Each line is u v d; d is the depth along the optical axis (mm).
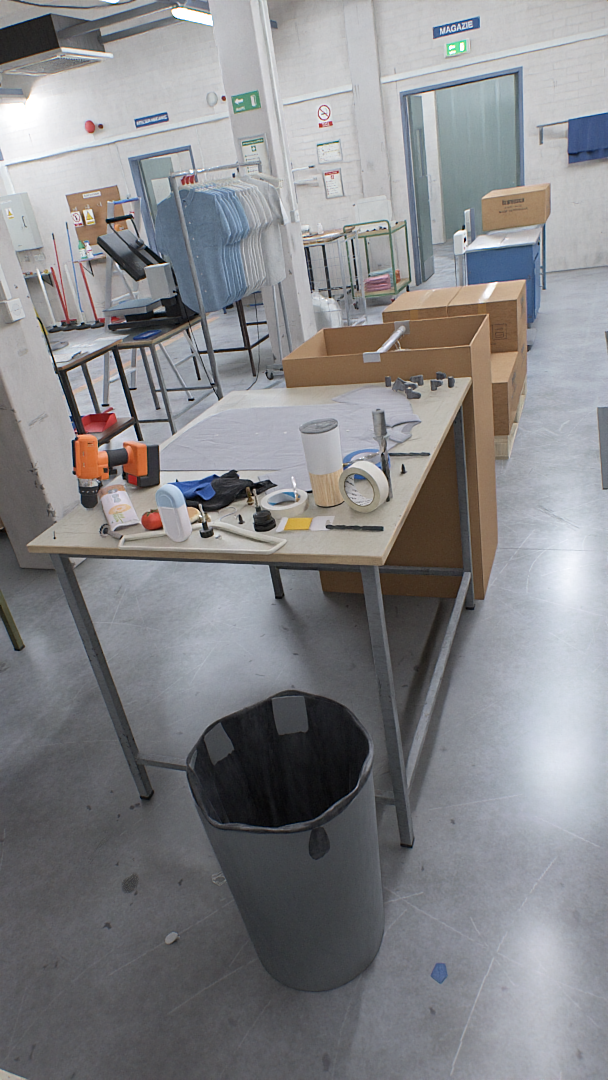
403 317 4396
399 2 8013
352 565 1495
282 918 1444
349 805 1353
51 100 9852
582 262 8667
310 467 1626
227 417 2413
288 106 8904
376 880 1554
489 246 6122
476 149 12397
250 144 5758
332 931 1481
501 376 3871
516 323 4193
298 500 1652
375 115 8556
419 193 9111
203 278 4713
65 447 3548
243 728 1615
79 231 10652
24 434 3291
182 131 9474
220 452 2110
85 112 9777
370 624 1553
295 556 1492
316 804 1727
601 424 4203
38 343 3358
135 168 9991
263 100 5574
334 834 1352
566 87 7887
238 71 5533
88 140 9953
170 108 9383
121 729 2038
